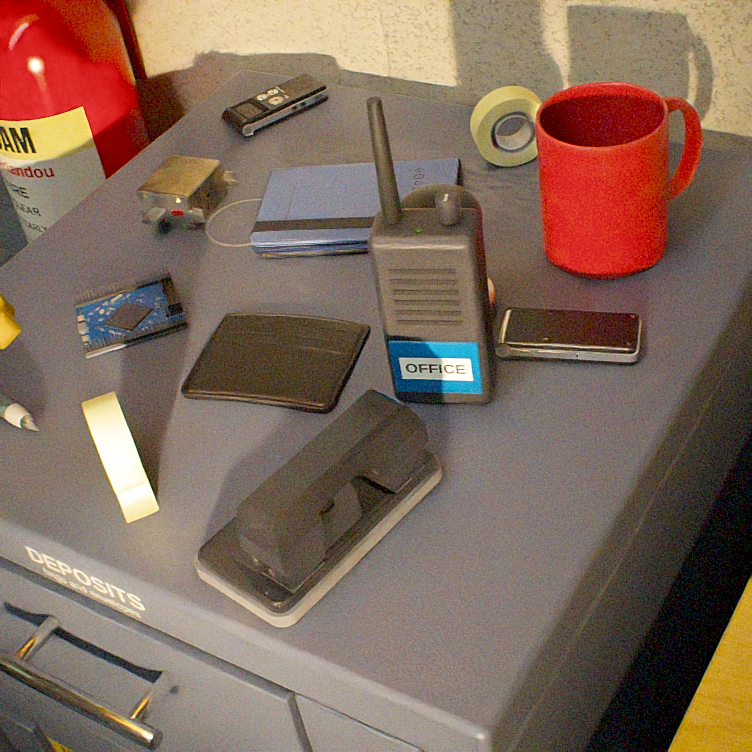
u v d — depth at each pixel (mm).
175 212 882
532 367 726
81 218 925
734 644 643
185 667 668
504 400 709
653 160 729
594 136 797
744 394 824
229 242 871
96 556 663
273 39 1077
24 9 1030
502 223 840
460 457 680
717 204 821
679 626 840
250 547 597
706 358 714
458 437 692
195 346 788
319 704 619
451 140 931
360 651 591
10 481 717
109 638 702
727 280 760
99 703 674
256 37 1086
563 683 629
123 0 1141
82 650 740
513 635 585
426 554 631
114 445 661
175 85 1183
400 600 611
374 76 1043
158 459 713
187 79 1169
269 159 949
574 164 727
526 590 604
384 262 649
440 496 660
